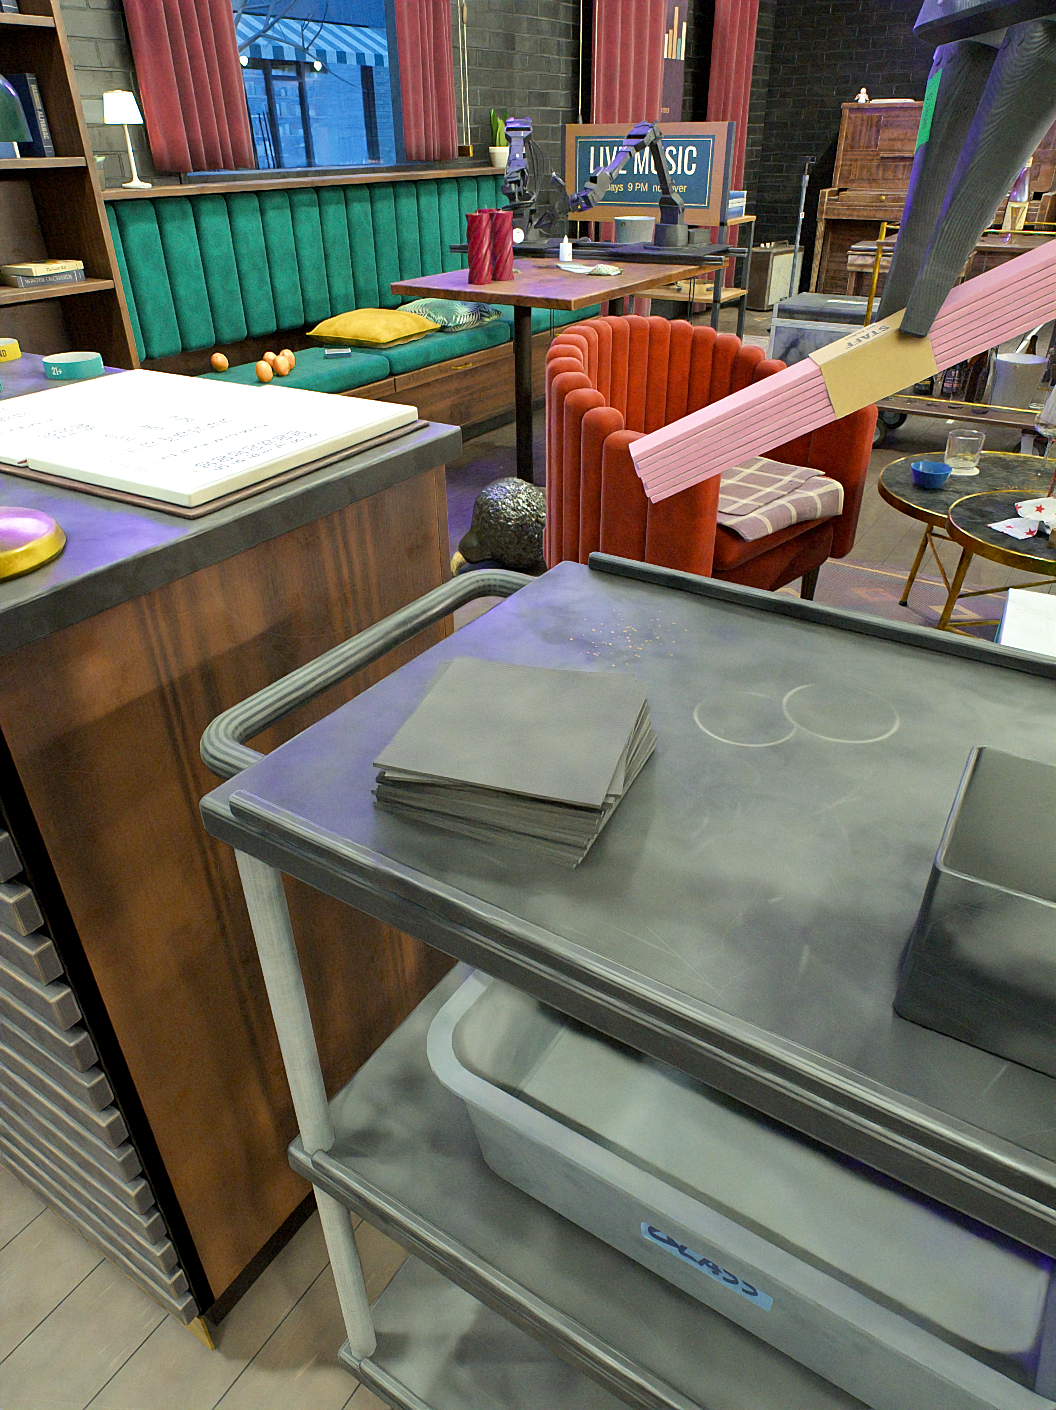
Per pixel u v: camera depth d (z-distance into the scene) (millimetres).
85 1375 1025
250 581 759
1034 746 573
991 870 451
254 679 794
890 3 6398
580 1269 637
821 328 4348
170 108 3023
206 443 805
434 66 3981
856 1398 571
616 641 697
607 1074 764
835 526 2369
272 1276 1112
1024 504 1785
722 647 687
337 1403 1000
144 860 746
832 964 425
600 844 498
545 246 3627
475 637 704
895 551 2998
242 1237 1013
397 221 4033
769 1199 674
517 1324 624
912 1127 345
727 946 435
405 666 667
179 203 3139
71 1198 1004
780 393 448
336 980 1029
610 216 4649
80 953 718
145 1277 983
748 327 6429
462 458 3903
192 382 1023
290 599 804
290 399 936
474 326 3929
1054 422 1686
